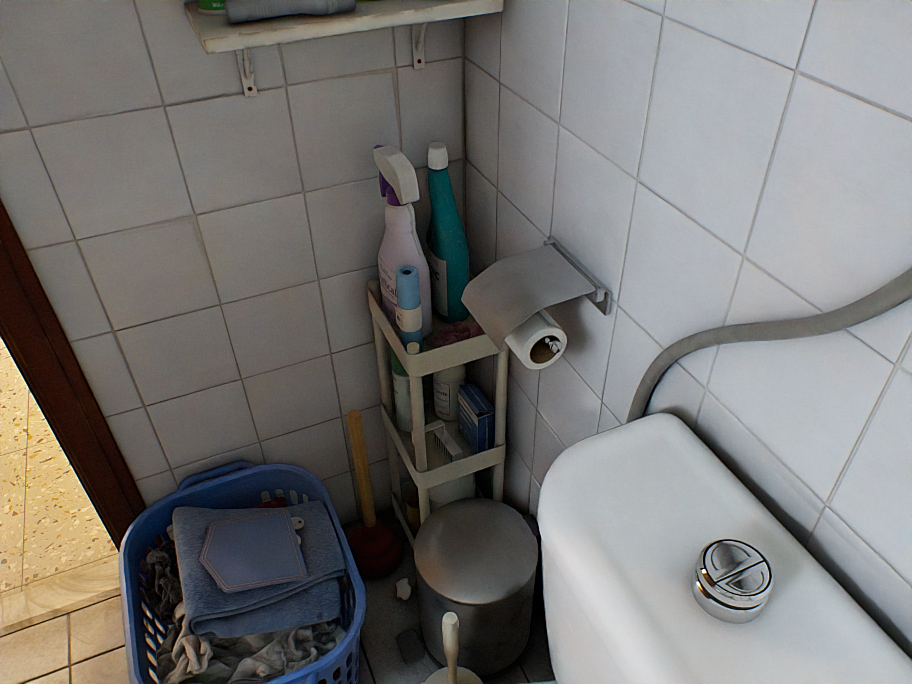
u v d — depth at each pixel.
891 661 0.515
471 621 1.119
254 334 1.129
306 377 1.224
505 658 1.221
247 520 1.082
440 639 1.196
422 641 1.299
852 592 0.583
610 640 0.551
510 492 1.329
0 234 0.878
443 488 1.344
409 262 1.016
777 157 0.533
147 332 1.050
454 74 1.007
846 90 0.465
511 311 0.804
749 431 0.651
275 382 1.203
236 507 1.267
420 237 1.148
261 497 1.352
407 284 0.974
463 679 1.103
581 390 0.942
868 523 0.548
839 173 0.487
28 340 0.968
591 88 0.731
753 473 0.660
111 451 1.136
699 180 0.619
